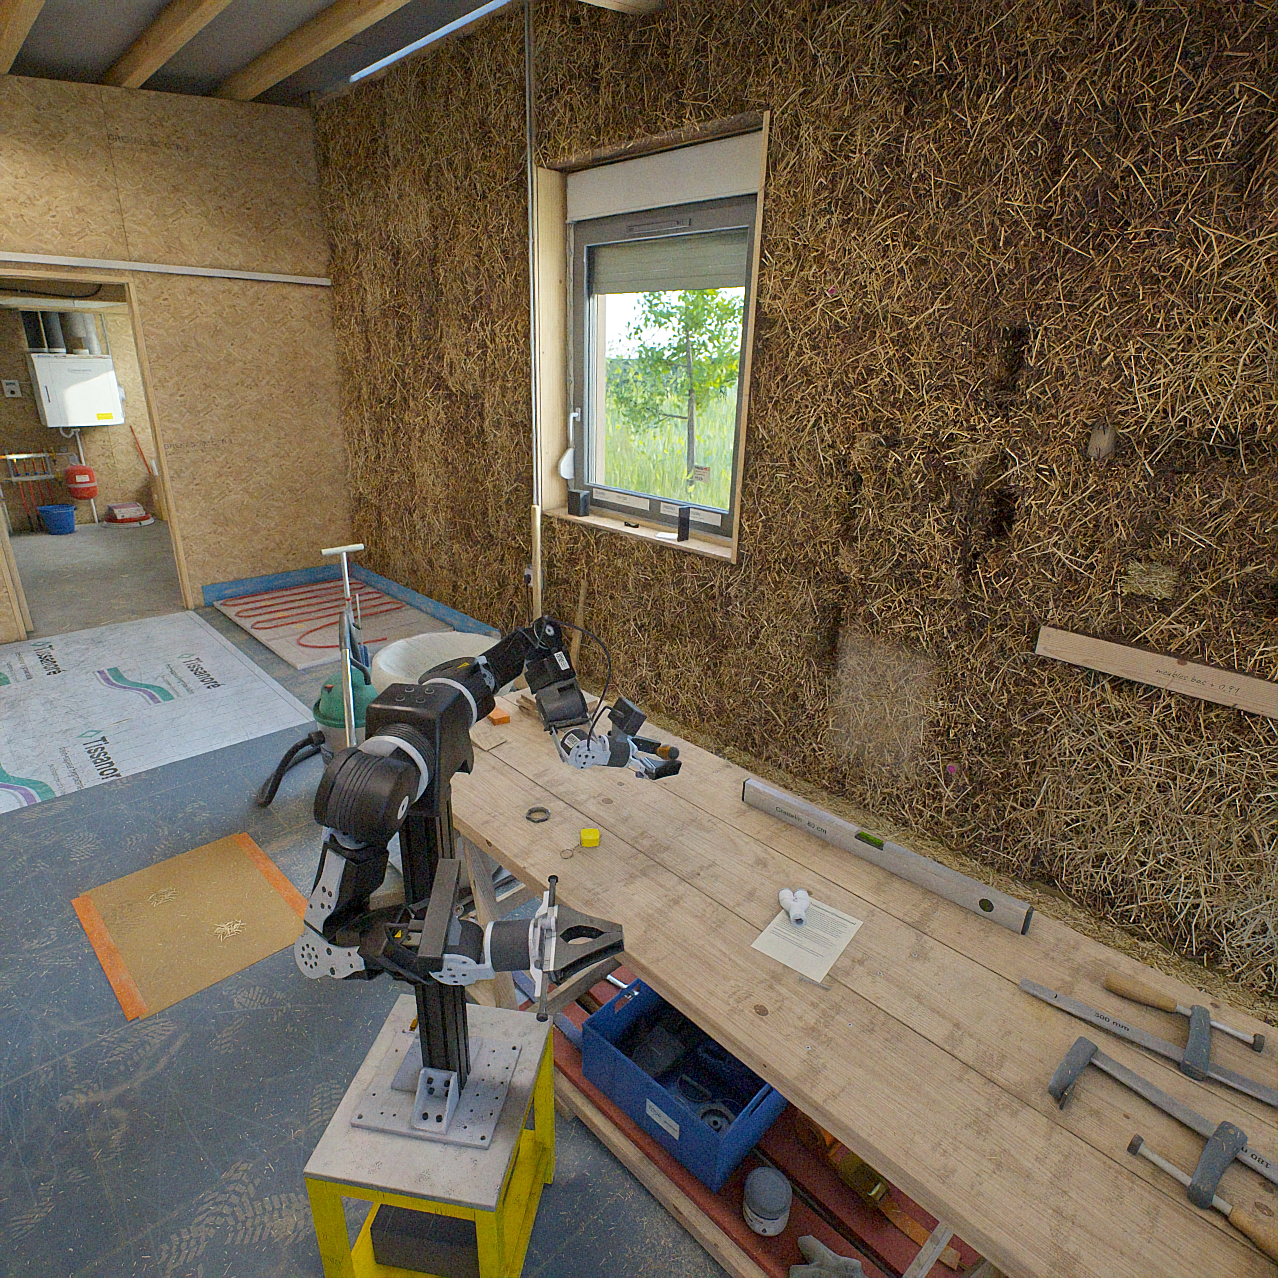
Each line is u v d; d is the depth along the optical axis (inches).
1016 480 90.43
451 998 47.60
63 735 134.34
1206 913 85.22
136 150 166.42
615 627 149.13
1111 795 90.44
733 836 60.59
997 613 94.94
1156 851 87.51
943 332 91.45
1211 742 79.32
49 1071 72.08
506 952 33.39
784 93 99.42
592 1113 66.81
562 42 124.89
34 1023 77.16
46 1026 76.88
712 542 133.57
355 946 35.86
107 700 148.08
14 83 149.89
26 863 100.99
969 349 90.01
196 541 197.20
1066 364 82.34
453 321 165.01
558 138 130.01
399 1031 55.69
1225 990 84.96
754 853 58.57
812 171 98.69
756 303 108.91
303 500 213.72
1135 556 84.94
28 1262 56.76
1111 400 80.14
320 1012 79.82
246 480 201.69
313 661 166.83
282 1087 71.48
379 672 86.45
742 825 62.06
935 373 92.97
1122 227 78.72
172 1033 76.69
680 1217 59.48
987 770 101.45
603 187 132.28
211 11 124.42
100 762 125.92
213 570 202.08
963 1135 37.33
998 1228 33.24
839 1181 60.87
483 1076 52.41
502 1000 68.55
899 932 50.78
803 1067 40.79
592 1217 61.42
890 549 101.09
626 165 127.45
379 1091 51.07
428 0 135.32
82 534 276.27
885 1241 56.68
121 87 162.21
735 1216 58.14
